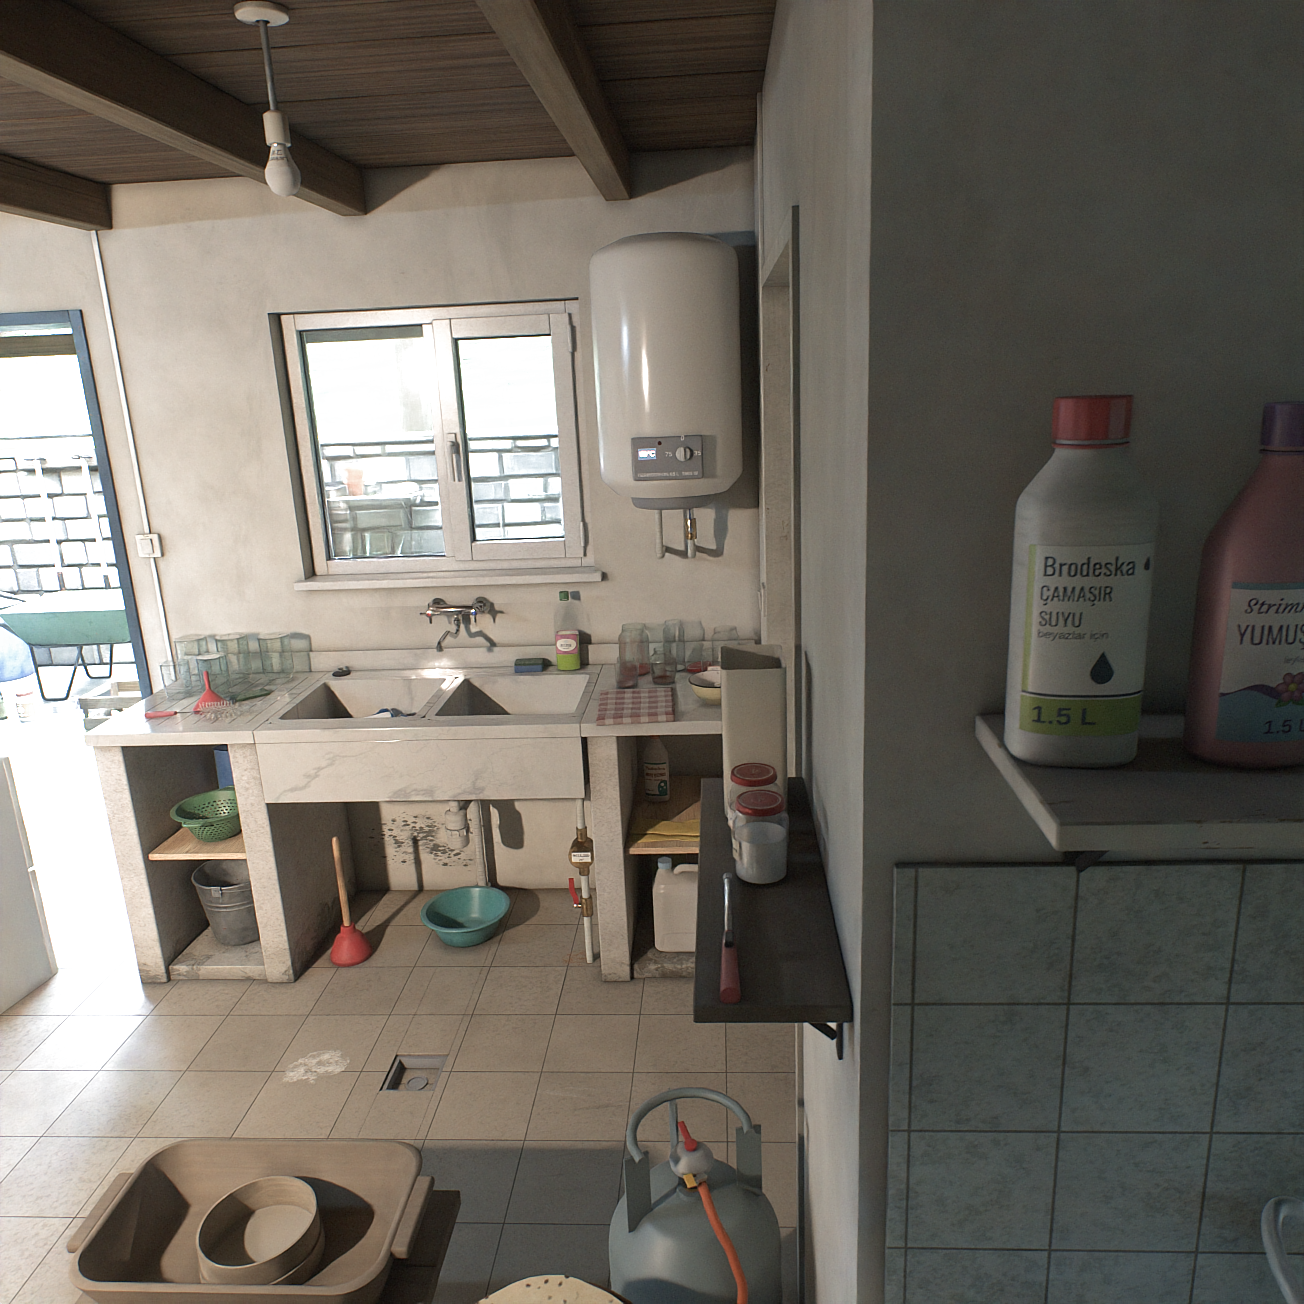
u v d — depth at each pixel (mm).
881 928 978
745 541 3295
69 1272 1648
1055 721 771
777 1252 1689
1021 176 793
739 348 2872
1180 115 775
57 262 3187
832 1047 1298
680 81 2285
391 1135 2507
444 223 3086
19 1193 2377
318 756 2922
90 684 6576
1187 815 695
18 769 5116
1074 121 781
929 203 802
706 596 3352
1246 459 841
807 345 1387
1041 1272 1066
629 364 2755
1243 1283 1055
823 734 1307
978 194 799
